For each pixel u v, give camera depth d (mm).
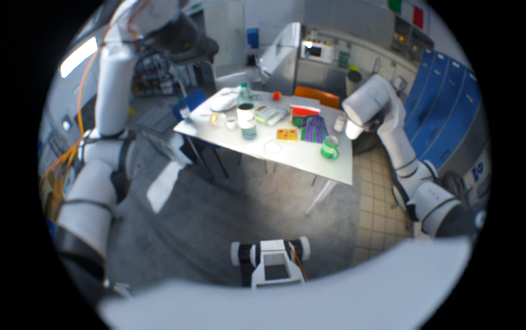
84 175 77
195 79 3142
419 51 689
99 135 123
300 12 1304
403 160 215
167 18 81
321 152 698
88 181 79
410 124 1044
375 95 203
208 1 1341
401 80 1113
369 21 808
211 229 1143
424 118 764
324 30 1424
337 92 1714
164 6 60
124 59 86
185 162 1505
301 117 909
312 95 1138
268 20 1581
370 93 207
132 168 184
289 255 521
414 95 911
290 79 1854
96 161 109
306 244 891
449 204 67
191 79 3183
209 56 235
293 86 1985
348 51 1527
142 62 2363
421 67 628
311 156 703
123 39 77
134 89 3552
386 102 211
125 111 147
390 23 626
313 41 1408
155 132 1150
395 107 198
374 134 1407
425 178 172
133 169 192
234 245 916
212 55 239
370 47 1271
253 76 1566
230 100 1069
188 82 3300
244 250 864
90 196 73
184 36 146
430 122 665
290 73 1779
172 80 2642
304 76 1749
